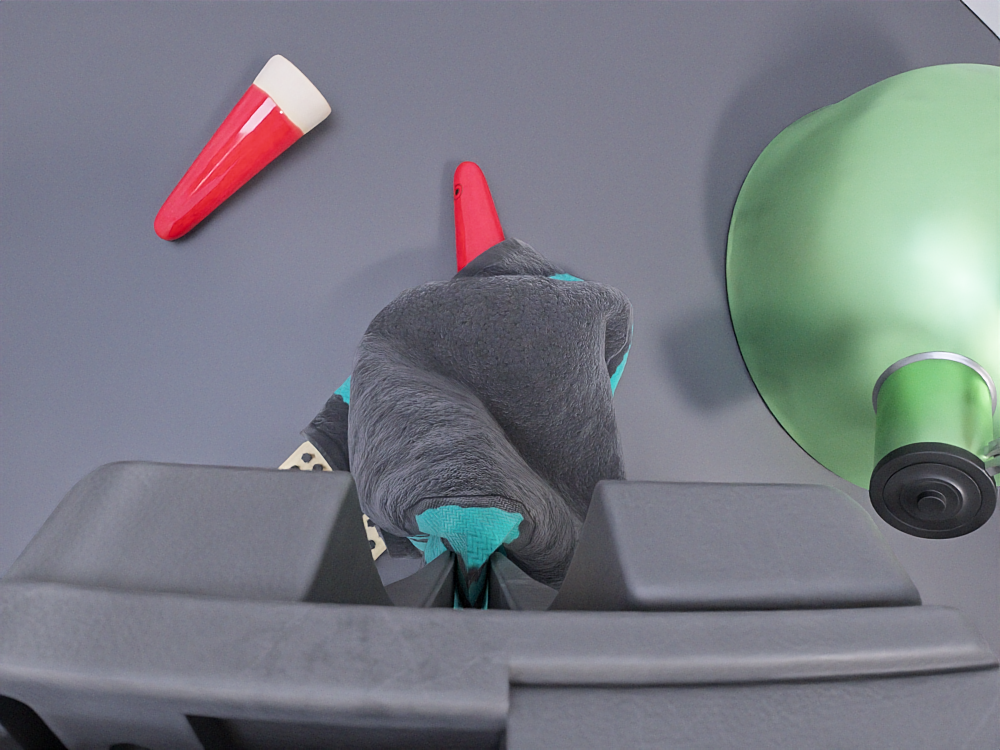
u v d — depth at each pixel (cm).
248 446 30.0
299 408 30.5
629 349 32.6
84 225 30.3
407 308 27.1
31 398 29.1
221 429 30.0
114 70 31.3
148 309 30.2
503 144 33.1
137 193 30.8
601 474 29.9
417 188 32.4
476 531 12.9
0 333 29.2
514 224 32.7
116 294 30.1
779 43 35.8
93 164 30.7
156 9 31.9
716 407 32.8
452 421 19.5
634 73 34.5
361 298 31.4
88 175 30.6
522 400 27.2
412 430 19.4
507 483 15.6
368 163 32.2
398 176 32.3
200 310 30.5
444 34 33.5
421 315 27.1
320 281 31.3
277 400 30.4
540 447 28.4
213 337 30.4
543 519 15.7
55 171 30.4
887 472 21.4
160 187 30.9
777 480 32.7
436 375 27.0
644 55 34.7
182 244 30.7
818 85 35.8
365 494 18.5
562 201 33.1
